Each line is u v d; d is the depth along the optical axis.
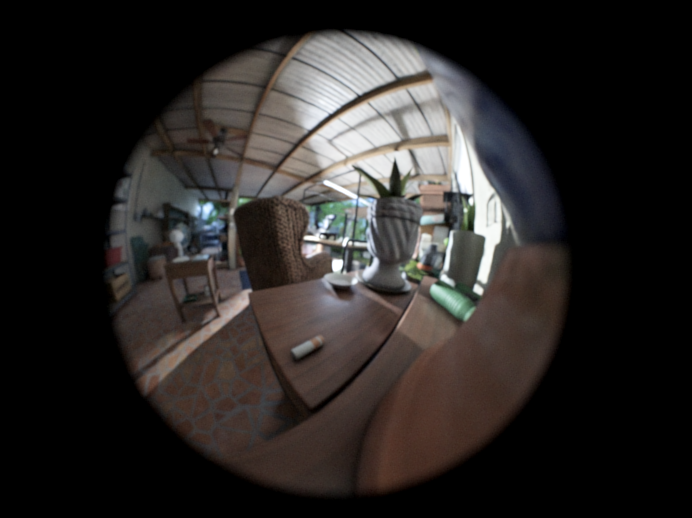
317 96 0.546
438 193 1.234
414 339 0.128
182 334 0.409
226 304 1.000
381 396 0.061
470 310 0.128
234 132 0.776
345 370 0.117
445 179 1.426
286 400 0.367
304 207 0.719
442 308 0.205
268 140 1.231
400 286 0.375
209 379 0.278
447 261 0.319
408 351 0.109
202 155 0.894
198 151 0.784
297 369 0.110
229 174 2.053
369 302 0.301
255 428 0.165
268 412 0.271
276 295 0.275
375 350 0.152
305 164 2.122
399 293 0.368
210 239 4.708
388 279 0.378
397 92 0.369
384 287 0.375
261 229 0.673
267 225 0.644
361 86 0.391
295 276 0.821
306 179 2.811
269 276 0.848
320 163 2.082
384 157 1.599
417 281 0.658
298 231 0.760
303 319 0.208
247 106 0.461
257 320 0.177
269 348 0.130
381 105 0.596
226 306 0.970
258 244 0.759
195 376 0.233
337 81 0.351
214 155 0.904
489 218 0.246
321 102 0.638
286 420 0.259
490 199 0.217
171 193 1.101
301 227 0.766
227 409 0.187
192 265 0.583
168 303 0.549
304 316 0.217
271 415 0.261
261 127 0.904
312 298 0.290
